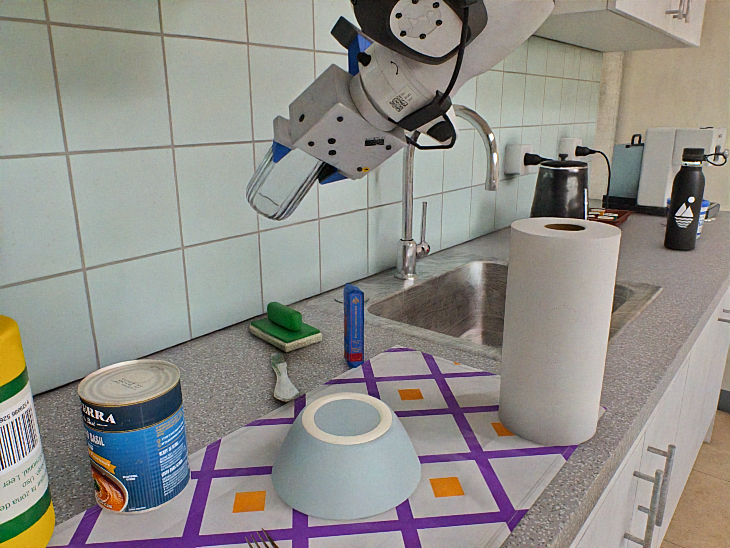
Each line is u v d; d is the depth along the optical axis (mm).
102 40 713
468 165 1499
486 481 558
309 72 999
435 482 556
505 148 1648
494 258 1378
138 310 819
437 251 1452
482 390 738
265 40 912
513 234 600
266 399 719
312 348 872
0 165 649
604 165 2439
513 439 628
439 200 1416
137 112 766
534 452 604
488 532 490
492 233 1671
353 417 551
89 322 765
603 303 578
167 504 526
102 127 733
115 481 503
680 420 1349
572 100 2000
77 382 764
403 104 532
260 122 933
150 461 505
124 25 731
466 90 1425
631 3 1303
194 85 826
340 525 499
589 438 626
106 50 719
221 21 842
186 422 666
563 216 1431
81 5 686
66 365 750
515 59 1604
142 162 784
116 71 734
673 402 1197
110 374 539
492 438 631
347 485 503
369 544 477
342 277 1170
